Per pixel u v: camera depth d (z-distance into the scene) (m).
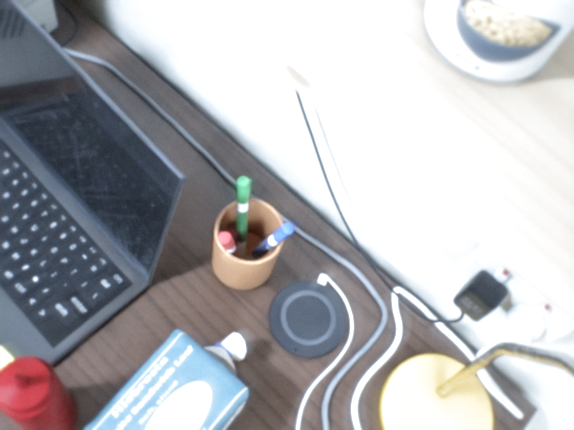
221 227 0.849
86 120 0.761
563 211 0.357
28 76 0.801
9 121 0.895
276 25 0.379
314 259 0.913
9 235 0.854
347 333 0.879
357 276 0.912
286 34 0.377
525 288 0.700
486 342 0.899
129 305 0.854
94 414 0.799
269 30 0.377
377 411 0.845
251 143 0.981
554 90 0.388
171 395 0.717
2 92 0.867
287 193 0.946
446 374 0.854
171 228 0.902
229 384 0.729
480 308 0.721
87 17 1.015
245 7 0.381
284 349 0.860
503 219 0.350
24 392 0.630
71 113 0.775
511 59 0.363
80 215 0.879
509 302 0.736
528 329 0.706
